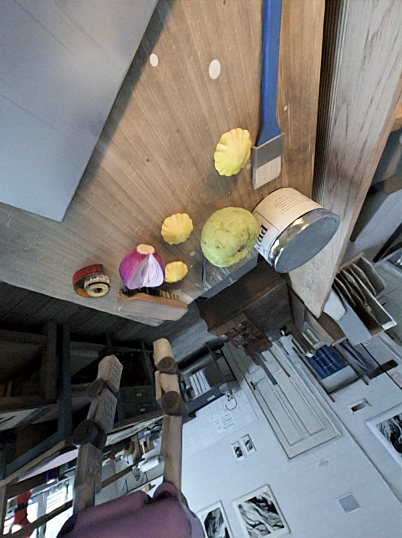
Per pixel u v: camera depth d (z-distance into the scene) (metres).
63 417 1.284
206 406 4.087
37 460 1.220
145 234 0.298
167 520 0.069
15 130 0.156
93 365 2.167
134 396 1.876
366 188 0.333
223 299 1.222
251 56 0.195
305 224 0.285
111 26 0.139
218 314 1.198
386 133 0.255
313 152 0.317
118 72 0.157
